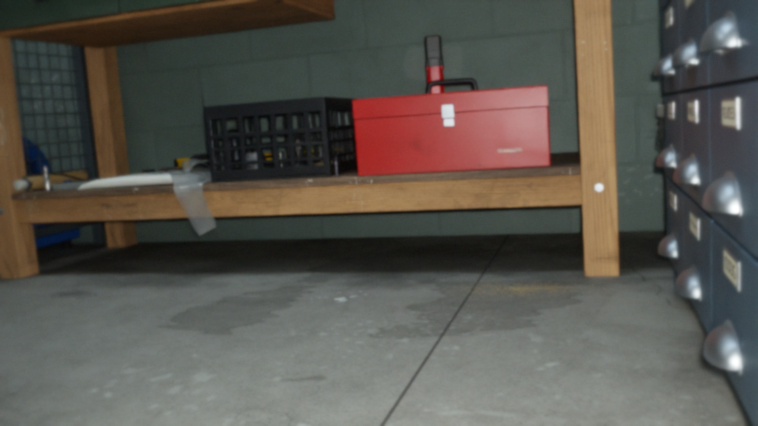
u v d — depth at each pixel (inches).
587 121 61.35
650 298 54.57
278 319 56.26
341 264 76.70
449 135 66.69
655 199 82.95
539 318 51.49
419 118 67.06
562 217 86.25
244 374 44.01
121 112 99.68
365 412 36.93
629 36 81.23
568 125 84.54
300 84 93.26
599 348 44.11
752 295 25.43
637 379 38.64
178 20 77.48
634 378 38.81
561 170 62.62
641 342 44.62
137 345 51.73
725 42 26.52
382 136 68.06
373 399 38.60
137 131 101.15
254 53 94.46
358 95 91.27
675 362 40.72
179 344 51.29
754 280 25.03
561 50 83.55
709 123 33.88
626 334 46.41
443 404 37.25
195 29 85.07
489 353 44.72
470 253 77.73
